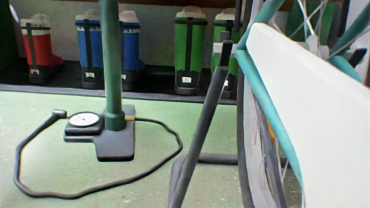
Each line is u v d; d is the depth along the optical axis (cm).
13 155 66.1
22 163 63.8
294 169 20.3
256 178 47.5
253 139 53.6
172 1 105.2
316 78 14.8
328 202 12.8
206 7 105.4
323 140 13.6
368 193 10.1
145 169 63.6
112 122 72.6
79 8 115.0
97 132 71.5
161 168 64.1
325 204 13.1
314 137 14.6
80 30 90.2
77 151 68.3
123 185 59.0
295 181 62.0
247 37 34.2
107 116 72.4
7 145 69.3
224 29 86.2
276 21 112.6
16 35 120.9
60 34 119.7
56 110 80.8
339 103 12.4
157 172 62.8
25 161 64.4
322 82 14.1
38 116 81.7
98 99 92.3
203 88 100.7
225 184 60.4
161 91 97.3
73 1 114.1
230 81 91.6
